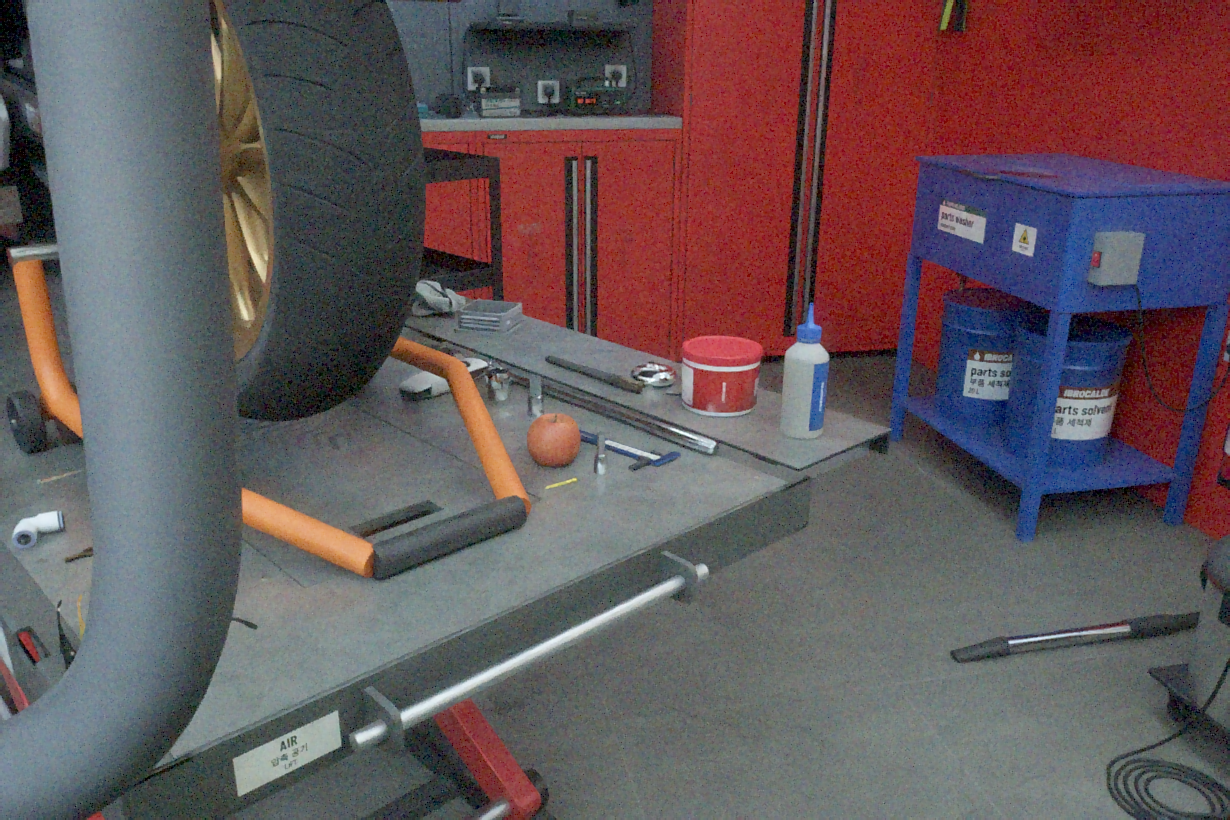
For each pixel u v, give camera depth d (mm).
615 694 2059
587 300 3861
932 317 4052
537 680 2102
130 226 415
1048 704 2038
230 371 474
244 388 1096
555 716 1991
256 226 1168
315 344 1020
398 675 836
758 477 1181
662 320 3965
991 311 2957
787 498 1170
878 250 4062
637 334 3962
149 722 509
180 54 407
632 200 3780
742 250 3936
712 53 3659
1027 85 3365
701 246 3894
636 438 1294
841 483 3040
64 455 1229
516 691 2066
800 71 3752
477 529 1009
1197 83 2671
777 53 3710
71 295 431
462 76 3863
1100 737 1943
